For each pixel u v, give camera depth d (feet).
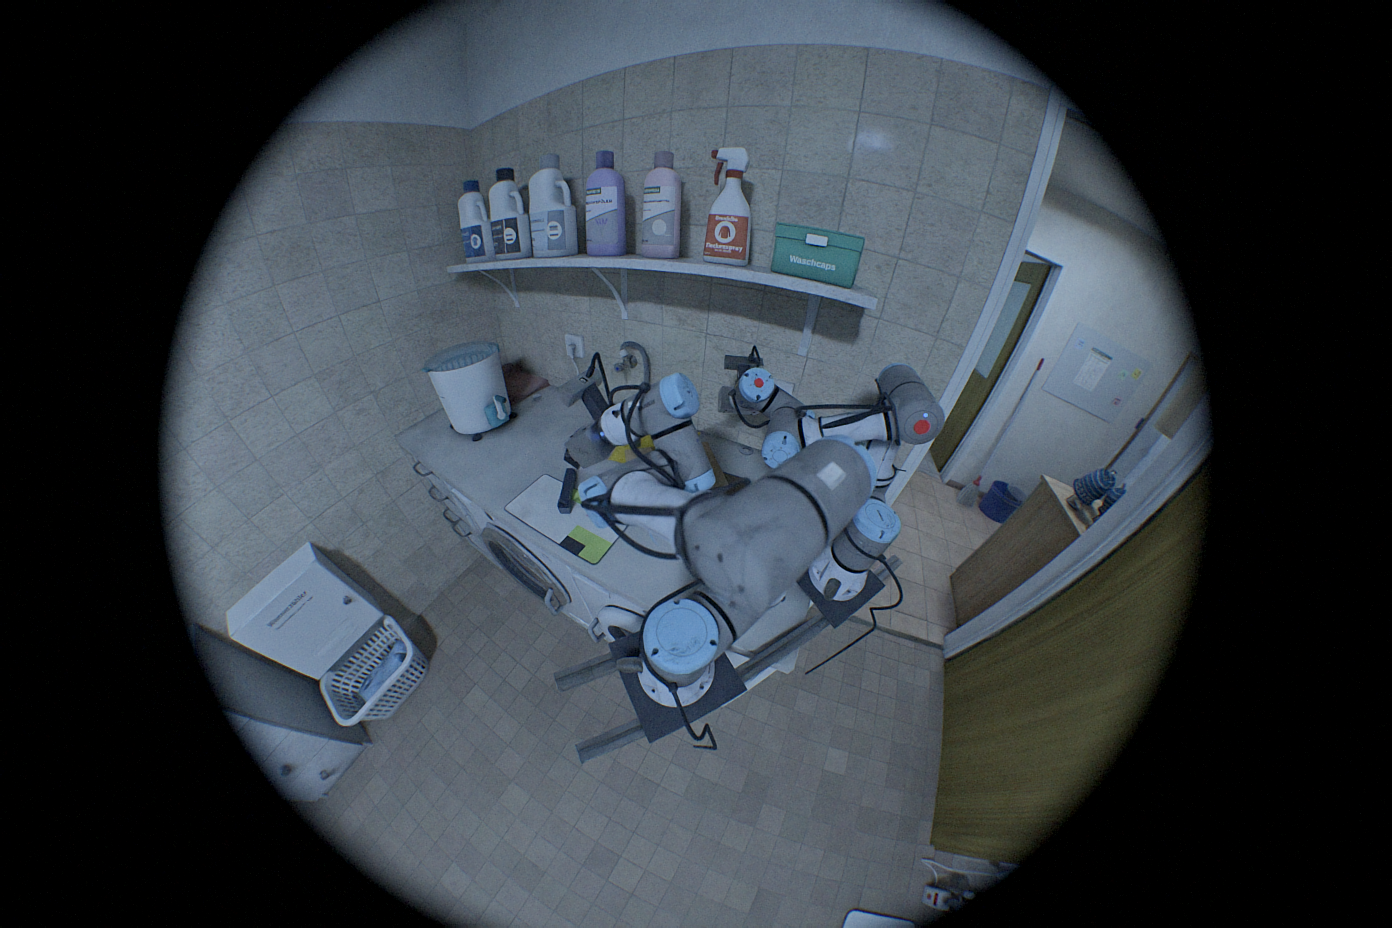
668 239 1.992
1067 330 4.059
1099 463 4.762
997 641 2.914
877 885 1.593
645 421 1.323
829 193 1.702
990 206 1.235
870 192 1.576
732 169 1.564
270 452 1.757
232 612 1.358
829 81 1.207
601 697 3.538
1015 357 5.152
